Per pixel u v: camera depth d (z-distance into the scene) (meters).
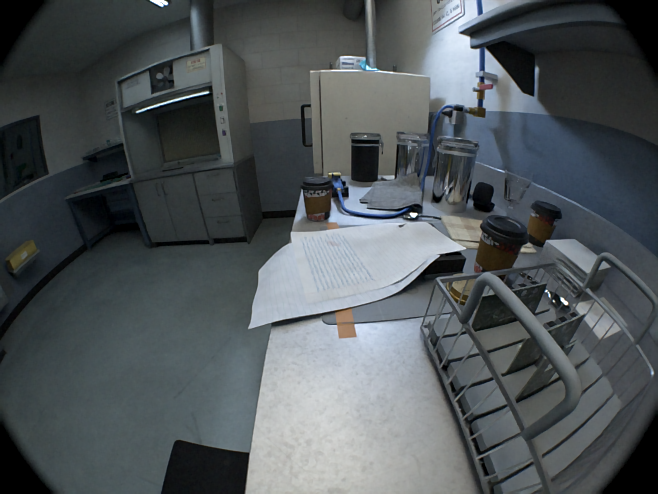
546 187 0.444
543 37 0.241
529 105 0.439
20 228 1.170
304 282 0.341
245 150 2.201
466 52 0.640
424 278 0.338
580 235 0.334
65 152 1.792
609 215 0.258
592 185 0.297
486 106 0.627
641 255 0.167
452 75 0.781
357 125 0.961
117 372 0.935
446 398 0.176
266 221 2.837
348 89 0.879
